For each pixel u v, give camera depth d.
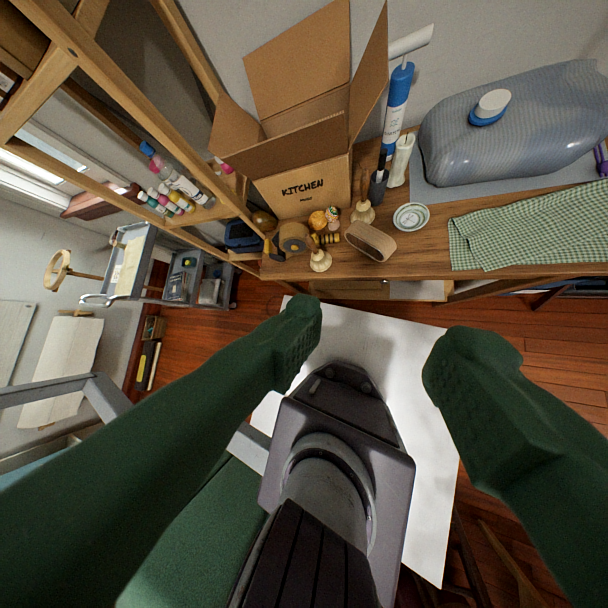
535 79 0.322
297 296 0.071
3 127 0.328
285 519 0.091
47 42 0.254
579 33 0.333
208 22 0.355
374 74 0.282
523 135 0.311
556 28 0.330
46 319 1.210
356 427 0.215
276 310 1.376
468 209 0.400
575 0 0.301
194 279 1.095
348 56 0.352
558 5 0.307
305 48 0.358
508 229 0.365
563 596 0.671
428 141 0.403
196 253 1.171
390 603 0.160
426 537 0.308
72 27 0.212
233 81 0.441
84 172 0.901
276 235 0.483
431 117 0.398
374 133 0.533
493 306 0.910
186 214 0.631
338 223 0.502
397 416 0.357
